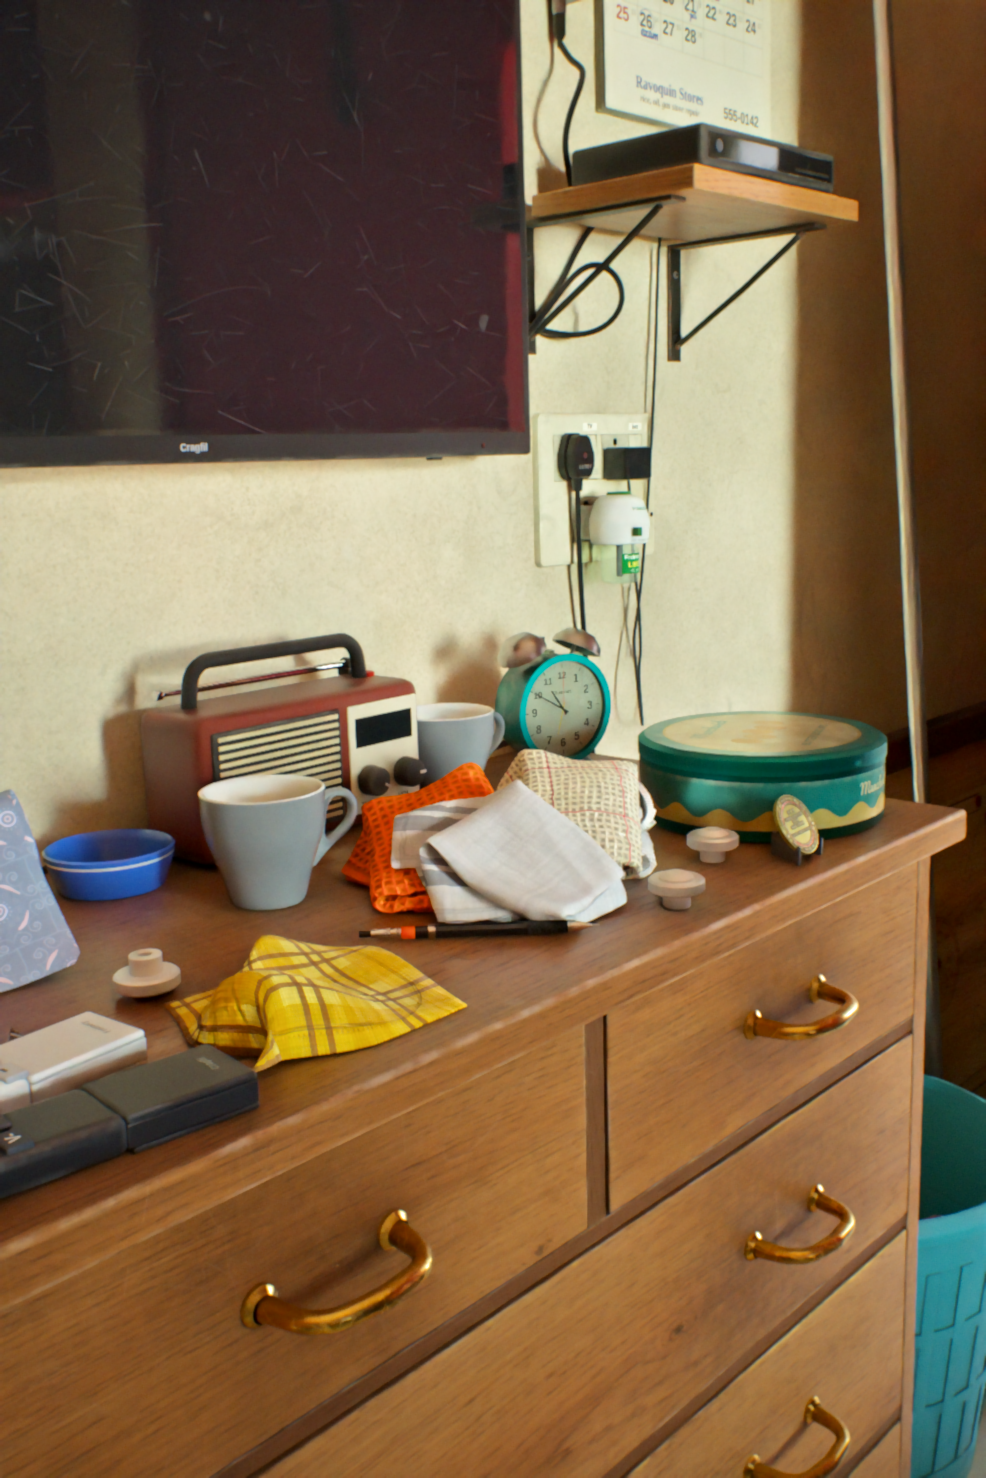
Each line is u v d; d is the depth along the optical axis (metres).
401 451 1.139
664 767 1.061
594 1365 0.855
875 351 1.847
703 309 1.556
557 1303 0.820
